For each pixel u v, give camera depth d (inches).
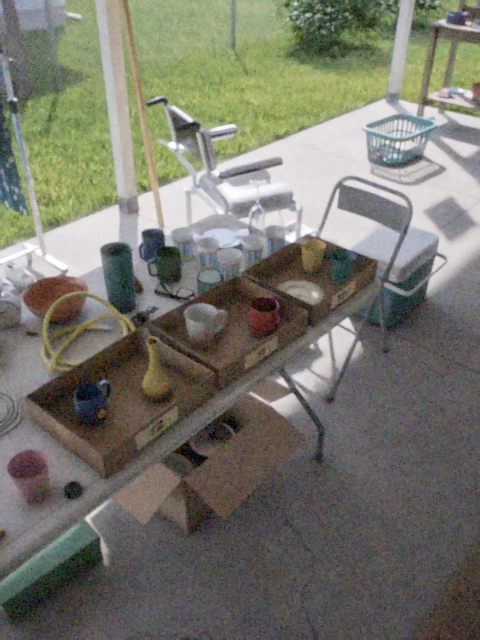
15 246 142.94
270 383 90.29
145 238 77.97
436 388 103.68
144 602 72.29
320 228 104.88
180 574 75.27
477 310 122.97
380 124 192.15
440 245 145.22
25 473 49.62
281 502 84.20
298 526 81.07
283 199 115.38
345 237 148.10
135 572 75.43
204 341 64.31
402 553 77.92
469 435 94.84
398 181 176.64
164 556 77.27
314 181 176.09
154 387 57.12
